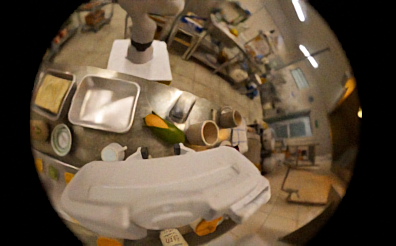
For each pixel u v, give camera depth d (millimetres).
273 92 3035
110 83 192
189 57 1626
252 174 69
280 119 2843
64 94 89
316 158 1106
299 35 1004
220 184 63
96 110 180
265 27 1750
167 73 485
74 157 114
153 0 111
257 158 846
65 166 83
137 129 250
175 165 84
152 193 52
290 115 2346
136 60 366
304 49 1254
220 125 446
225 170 82
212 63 1657
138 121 255
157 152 271
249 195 59
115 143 200
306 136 1938
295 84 2429
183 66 1497
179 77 1409
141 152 115
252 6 1154
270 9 965
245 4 1173
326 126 1219
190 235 221
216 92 1841
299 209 193
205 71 1793
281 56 2695
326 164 533
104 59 749
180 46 1557
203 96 1616
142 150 118
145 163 81
